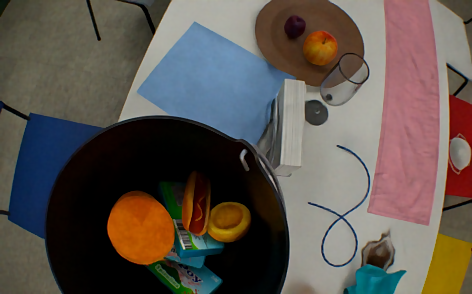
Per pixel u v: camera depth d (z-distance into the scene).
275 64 0.610
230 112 0.603
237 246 0.544
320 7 0.656
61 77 1.402
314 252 0.548
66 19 1.491
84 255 0.403
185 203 0.448
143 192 0.506
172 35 0.640
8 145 1.310
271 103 0.581
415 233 0.557
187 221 0.417
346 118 0.609
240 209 0.465
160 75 0.617
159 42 0.636
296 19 0.600
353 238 0.555
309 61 0.617
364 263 0.543
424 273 0.536
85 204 0.419
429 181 0.583
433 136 0.608
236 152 0.382
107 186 0.462
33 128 0.886
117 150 0.411
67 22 1.485
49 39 1.459
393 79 0.635
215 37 0.639
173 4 0.661
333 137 0.599
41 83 1.393
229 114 0.602
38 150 0.868
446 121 0.619
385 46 0.656
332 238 0.555
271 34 0.634
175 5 0.660
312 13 0.662
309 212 0.565
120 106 1.372
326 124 0.605
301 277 0.537
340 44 0.646
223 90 0.613
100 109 1.367
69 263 0.359
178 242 0.423
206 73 0.620
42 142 0.874
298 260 0.544
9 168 1.282
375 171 0.585
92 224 0.445
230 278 0.506
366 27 0.666
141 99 0.605
